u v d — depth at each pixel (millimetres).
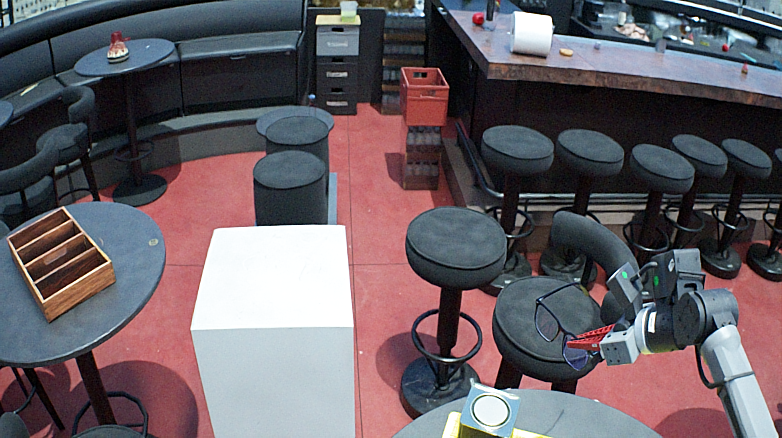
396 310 3012
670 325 666
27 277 1302
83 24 3874
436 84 4217
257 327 1514
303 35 4688
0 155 3067
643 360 2766
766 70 3993
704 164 2992
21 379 2024
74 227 1573
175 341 2629
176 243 3336
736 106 3616
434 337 2856
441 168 4466
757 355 2780
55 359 1167
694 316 595
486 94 4039
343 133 4905
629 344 708
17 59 3409
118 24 4099
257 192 2788
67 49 3784
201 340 1500
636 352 714
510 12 4220
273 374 1597
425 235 2106
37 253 1463
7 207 2172
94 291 1383
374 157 4545
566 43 3527
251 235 1883
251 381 1595
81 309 1329
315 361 1601
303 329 1543
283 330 1533
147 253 1580
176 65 4152
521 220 3515
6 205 2181
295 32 4762
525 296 1841
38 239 1457
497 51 3151
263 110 4557
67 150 2793
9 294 1318
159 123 4246
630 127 3568
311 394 1656
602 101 3457
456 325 2301
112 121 3912
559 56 3211
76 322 1283
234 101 4534
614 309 1515
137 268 1514
